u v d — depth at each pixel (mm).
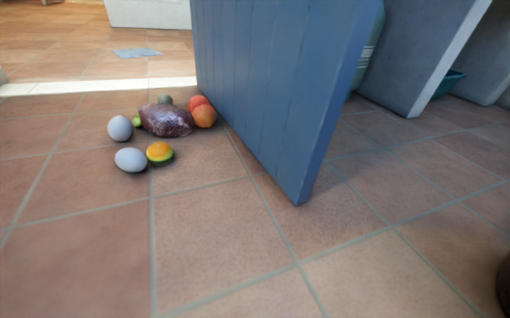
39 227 411
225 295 345
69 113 758
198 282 357
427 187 594
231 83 656
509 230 496
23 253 371
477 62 1152
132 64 1260
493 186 621
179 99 924
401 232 468
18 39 1505
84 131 677
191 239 416
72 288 336
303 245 425
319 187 560
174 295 339
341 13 277
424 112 1028
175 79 1116
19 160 551
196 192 513
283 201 512
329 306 344
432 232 475
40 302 318
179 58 1444
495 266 422
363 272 392
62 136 647
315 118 365
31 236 396
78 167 548
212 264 382
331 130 380
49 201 460
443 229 484
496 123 991
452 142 812
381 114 968
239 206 490
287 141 458
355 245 434
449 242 458
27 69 1063
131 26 2208
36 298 322
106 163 568
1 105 765
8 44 1386
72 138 643
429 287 380
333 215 491
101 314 313
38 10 2704
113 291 337
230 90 677
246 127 633
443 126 919
